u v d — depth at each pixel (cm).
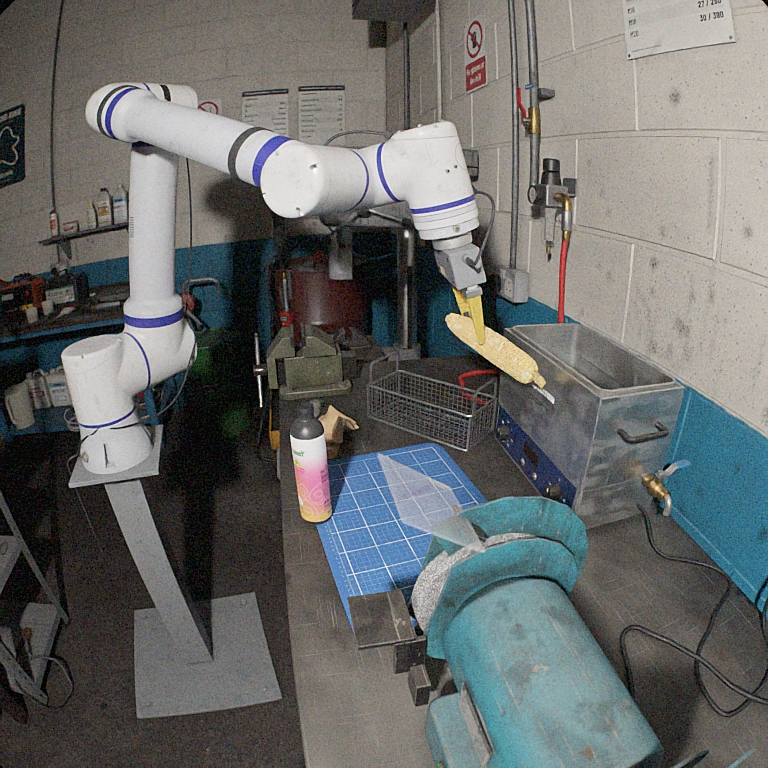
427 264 225.6
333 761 39.0
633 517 75.5
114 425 95.2
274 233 252.4
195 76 234.4
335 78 255.2
